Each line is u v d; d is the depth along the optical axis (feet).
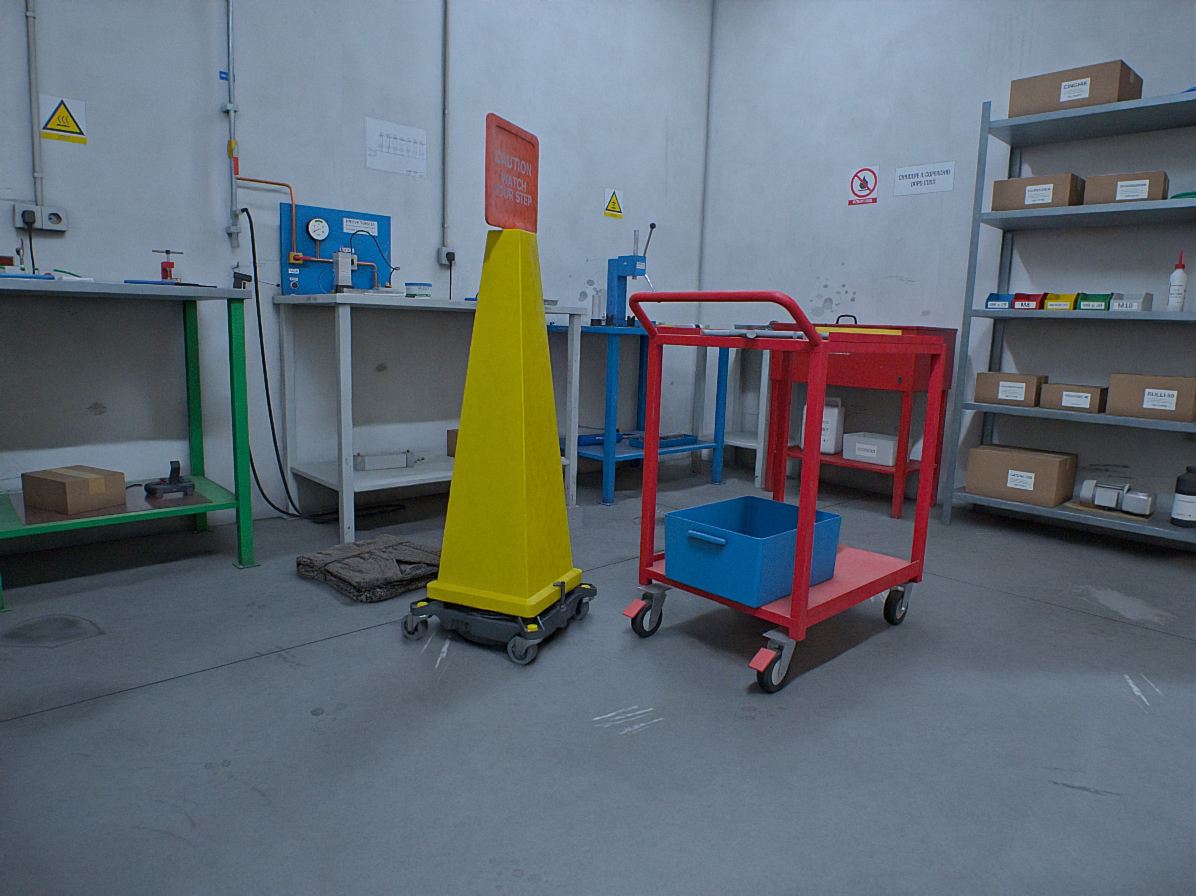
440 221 11.179
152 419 8.884
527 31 11.754
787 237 13.858
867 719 5.212
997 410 10.186
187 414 9.146
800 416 13.723
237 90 9.014
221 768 4.373
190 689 5.298
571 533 9.766
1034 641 6.649
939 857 3.806
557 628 6.658
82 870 3.485
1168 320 8.845
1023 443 11.185
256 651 5.962
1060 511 9.711
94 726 4.749
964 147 11.429
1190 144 9.365
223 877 3.500
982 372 10.648
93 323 8.329
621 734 4.934
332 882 3.507
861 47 12.483
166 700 5.127
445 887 3.510
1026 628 6.952
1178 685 5.813
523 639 5.834
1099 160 10.132
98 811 3.922
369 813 4.030
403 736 4.813
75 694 5.141
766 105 13.932
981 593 7.902
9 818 3.817
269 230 9.514
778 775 4.515
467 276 11.633
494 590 6.075
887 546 9.610
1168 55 9.436
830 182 13.129
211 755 4.500
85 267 8.201
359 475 9.451
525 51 11.782
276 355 9.797
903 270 12.314
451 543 6.218
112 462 8.650
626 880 3.599
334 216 9.873
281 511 9.843
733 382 15.043
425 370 11.354
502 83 11.577
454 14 10.852
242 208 8.796
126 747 4.534
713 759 4.671
